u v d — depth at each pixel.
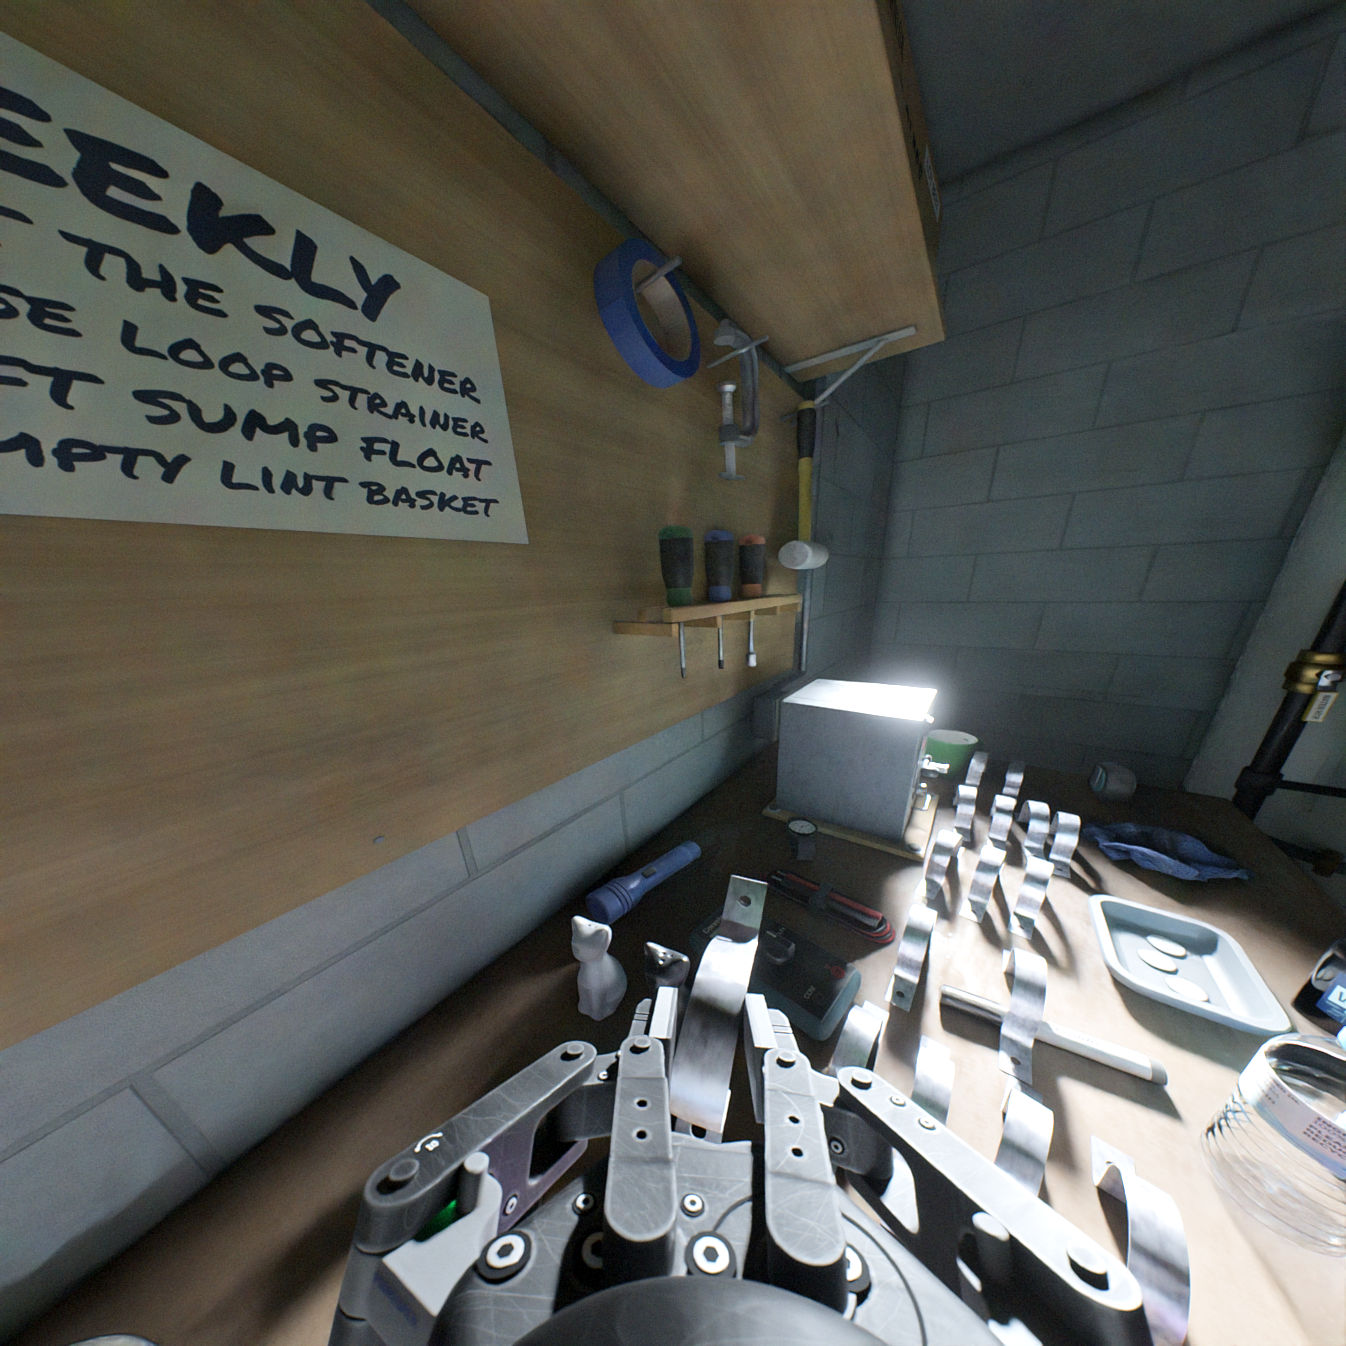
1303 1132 0.218
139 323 0.186
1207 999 0.366
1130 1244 0.206
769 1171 0.081
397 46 0.238
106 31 0.168
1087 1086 0.309
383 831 0.305
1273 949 0.413
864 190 0.382
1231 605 1.149
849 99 0.309
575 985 0.401
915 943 0.385
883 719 0.538
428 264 0.267
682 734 0.653
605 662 0.459
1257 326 0.990
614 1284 0.065
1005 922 0.456
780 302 0.534
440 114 0.259
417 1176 0.082
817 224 0.418
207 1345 0.215
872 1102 0.105
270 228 0.211
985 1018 0.352
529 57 0.278
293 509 0.236
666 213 0.399
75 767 0.193
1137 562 1.220
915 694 0.621
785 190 0.380
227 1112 0.277
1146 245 1.039
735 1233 0.074
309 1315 0.223
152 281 0.186
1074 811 0.659
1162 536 1.177
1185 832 0.598
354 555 0.263
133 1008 0.235
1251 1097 0.239
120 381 0.184
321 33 0.214
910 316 0.572
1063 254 1.114
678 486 0.507
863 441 1.140
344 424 0.248
